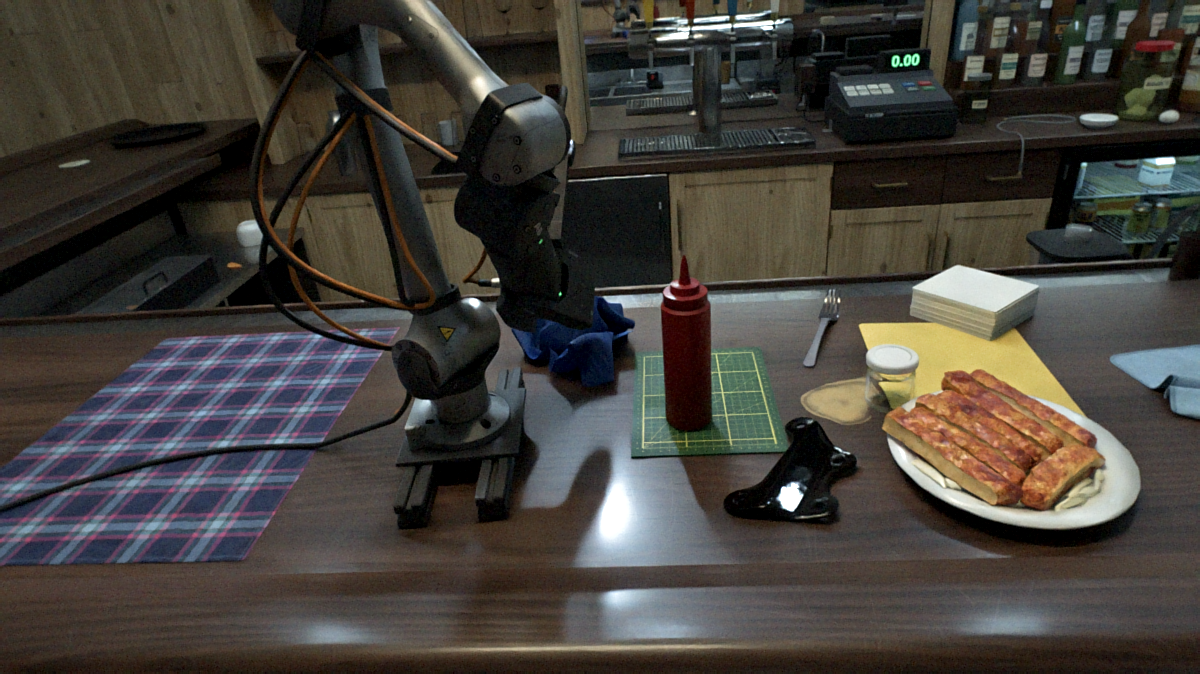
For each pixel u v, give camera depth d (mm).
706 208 2663
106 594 638
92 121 3206
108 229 2440
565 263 796
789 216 2664
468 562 674
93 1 2962
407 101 3081
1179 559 600
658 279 2783
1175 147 2458
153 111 3172
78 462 870
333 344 1101
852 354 958
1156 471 712
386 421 813
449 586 618
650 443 813
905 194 2599
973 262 2719
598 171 2589
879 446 780
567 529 703
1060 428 730
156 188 2257
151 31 3009
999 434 723
